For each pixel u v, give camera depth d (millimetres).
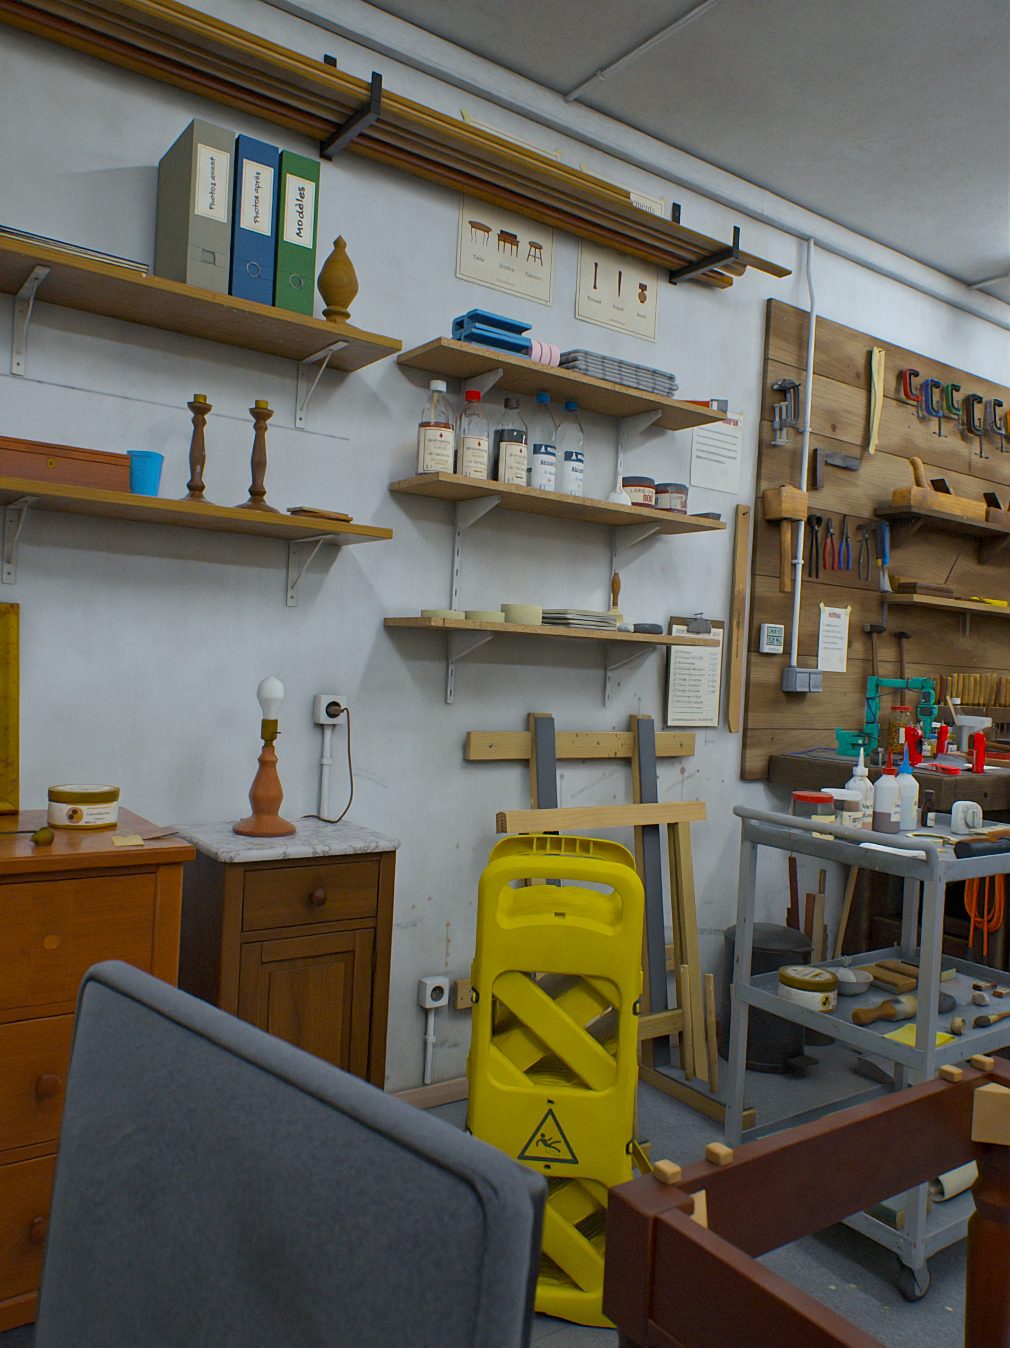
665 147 2820
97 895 1594
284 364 2248
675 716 2970
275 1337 542
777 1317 701
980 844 1976
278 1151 549
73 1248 685
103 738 2057
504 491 2328
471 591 2559
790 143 2795
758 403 3147
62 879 1570
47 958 1555
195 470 2032
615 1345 1689
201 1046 626
